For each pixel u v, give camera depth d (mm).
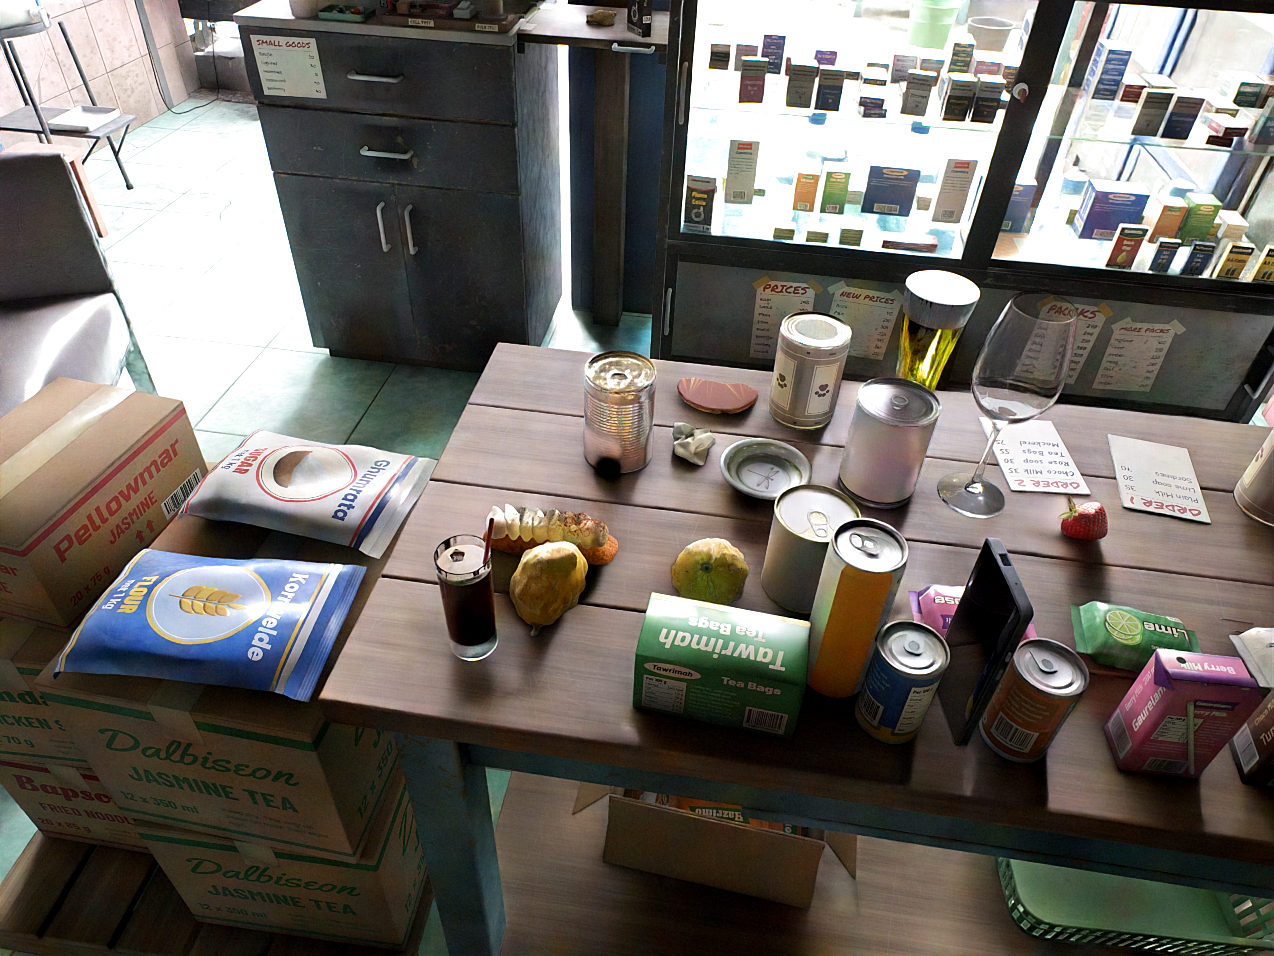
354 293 2284
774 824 1219
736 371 1086
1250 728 668
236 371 2414
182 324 2593
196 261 2900
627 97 2272
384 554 1027
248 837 1020
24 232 1710
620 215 2434
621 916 1151
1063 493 926
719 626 680
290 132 2026
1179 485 940
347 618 951
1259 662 739
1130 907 1179
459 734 699
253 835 1014
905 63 2043
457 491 896
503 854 1209
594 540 799
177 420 1128
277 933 1207
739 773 675
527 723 688
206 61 4188
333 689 706
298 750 864
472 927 1019
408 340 2355
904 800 666
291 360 2466
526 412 1005
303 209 2149
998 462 962
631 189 2480
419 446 2189
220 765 916
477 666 728
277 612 902
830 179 2165
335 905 1119
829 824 796
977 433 1004
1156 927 1160
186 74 4175
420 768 801
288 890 1107
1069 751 685
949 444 986
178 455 1142
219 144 3714
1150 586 826
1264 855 642
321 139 2026
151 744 914
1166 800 656
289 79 1946
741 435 988
